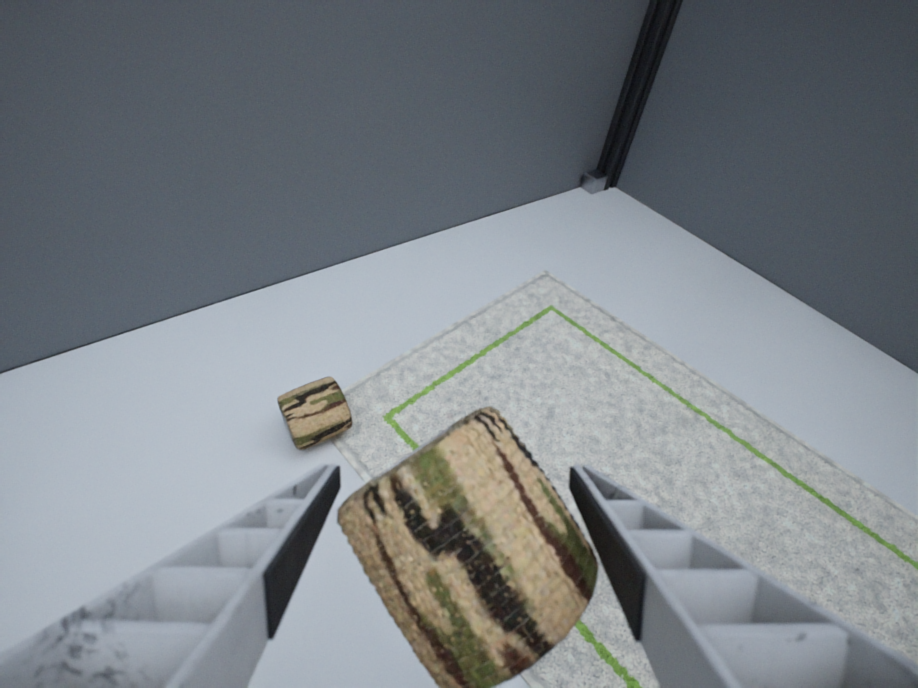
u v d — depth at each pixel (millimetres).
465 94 530
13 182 346
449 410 438
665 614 68
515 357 491
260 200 469
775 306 597
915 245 495
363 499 101
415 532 96
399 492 97
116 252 421
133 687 62
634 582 77
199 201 435
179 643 61
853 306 564
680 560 87
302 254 540
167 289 472
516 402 451
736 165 615
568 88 616
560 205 725
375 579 105
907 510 405
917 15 431
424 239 631
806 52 510
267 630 77
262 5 366
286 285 544
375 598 327
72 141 351
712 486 406
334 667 297
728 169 625
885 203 503
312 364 466
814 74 512
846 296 566
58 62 319
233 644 65
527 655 92
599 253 644
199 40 357
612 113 701
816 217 561
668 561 87
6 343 414
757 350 537
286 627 310
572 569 101
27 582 314
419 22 447
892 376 526
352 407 431
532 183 698
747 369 514
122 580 320
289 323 502
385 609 323
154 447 390
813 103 522
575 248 647
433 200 605
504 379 470
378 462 395
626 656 312
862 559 371
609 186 780
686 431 444
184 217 436
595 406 456
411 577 96
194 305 501
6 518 340
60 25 308
